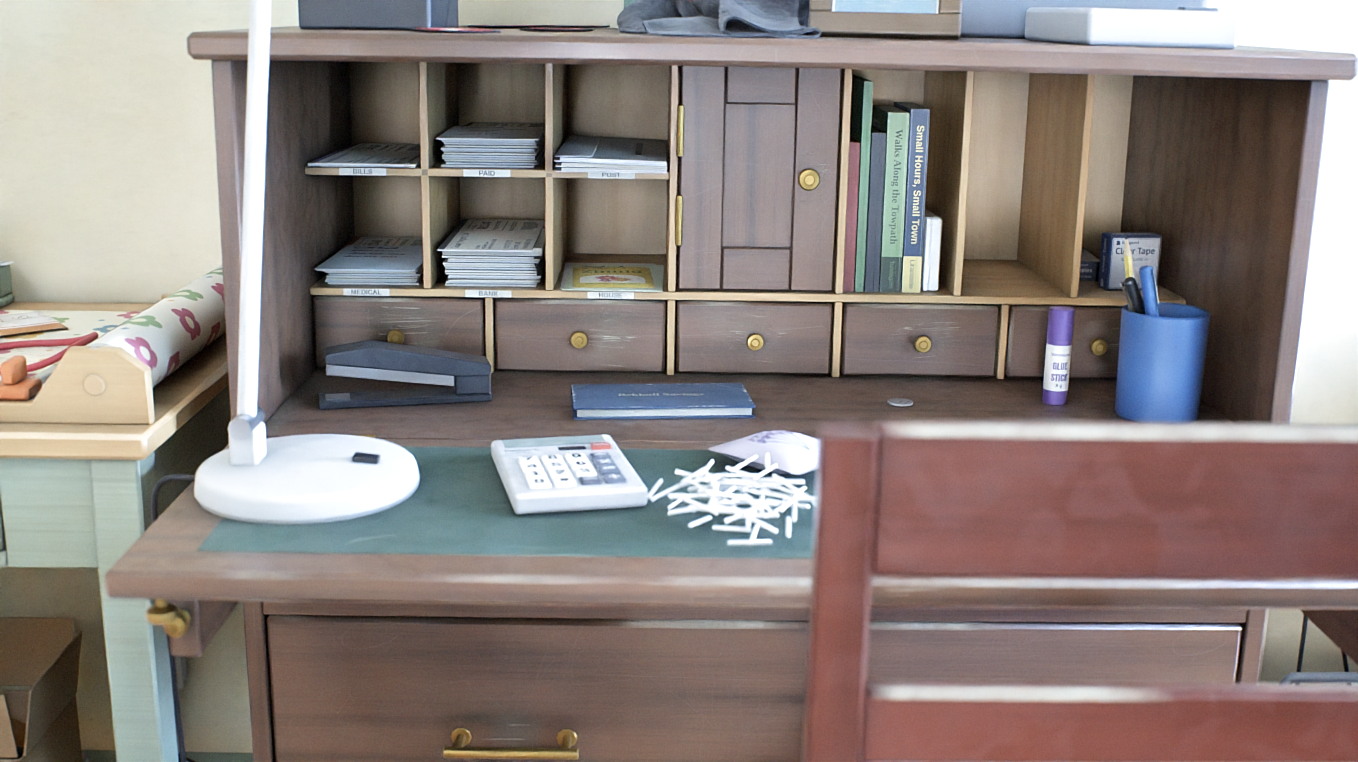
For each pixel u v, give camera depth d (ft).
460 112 5.453
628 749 4.415
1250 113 4.366
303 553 3.288
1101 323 4.904
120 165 5.622
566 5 5.504
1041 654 4.361
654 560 3.287
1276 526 2.445
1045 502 2.442
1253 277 4.337
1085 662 4.369
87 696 6.163
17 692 5.707
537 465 3.726
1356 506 2.433
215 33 3.816
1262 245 4.273
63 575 6.028
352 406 4.456
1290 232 4.082
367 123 5.457
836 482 2.412
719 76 4.695
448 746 4.404
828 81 4.704
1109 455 2.419
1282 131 4.138
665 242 5.584
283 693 4.353
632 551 3.335
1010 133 5.503
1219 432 2.413
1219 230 4.605
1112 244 4.979
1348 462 2.414
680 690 4.370
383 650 4.324
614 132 5.480
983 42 4.000
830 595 2.485
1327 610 3.652
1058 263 5.035
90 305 5.569
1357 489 2.426
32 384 4.049
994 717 2.595
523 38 3.828
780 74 4.697
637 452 4.069
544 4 5.502
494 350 4.934
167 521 3.470
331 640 4.314
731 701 4.381
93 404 3.996
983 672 4.372
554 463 3.745
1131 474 2.426
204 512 3.536
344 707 4.367
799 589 3.192
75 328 5.172
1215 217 4.640
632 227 5.568
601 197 5.538
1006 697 2.585
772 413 4.487
